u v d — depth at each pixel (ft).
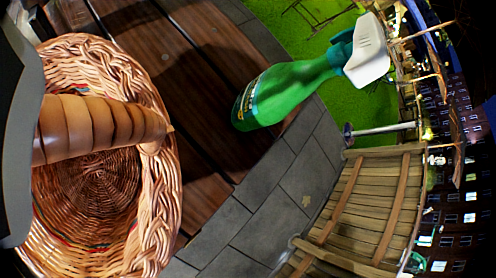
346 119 6.036
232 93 1.061
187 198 0.861
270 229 3.883
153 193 0.325
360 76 0.359
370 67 0.325
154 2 0.875
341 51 0.409
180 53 0.934
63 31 0.408
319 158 4.941
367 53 0.315
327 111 5.423
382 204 3.073
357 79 0.370
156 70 0.860
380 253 2.068
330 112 5.552
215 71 1.038
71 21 0.548
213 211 0.914
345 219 3.675
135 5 0.799
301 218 4.377
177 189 0.360
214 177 0.946
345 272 2.402
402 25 21.750
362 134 5.126
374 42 0.299
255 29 4.460
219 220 3.356
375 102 8.264
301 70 0.569
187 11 0.978
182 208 0.840
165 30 0.898
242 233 3.543
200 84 0.973
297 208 4.339
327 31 6.602
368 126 7.161
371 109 7.724
